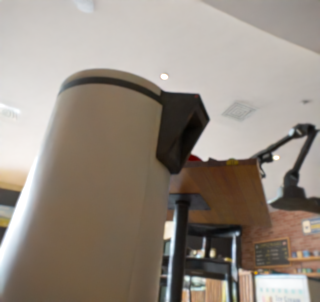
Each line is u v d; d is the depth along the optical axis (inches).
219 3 104.68
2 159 298.95
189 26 133.00
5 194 252.14
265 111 179.38
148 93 28.87
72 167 24.26
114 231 22.60
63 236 21.77
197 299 249.11
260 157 70.33
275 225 330.10
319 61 143.29
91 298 20.48
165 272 362.64
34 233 22.39
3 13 142.10
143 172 25.72
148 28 136.50
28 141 256.03
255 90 164.11
